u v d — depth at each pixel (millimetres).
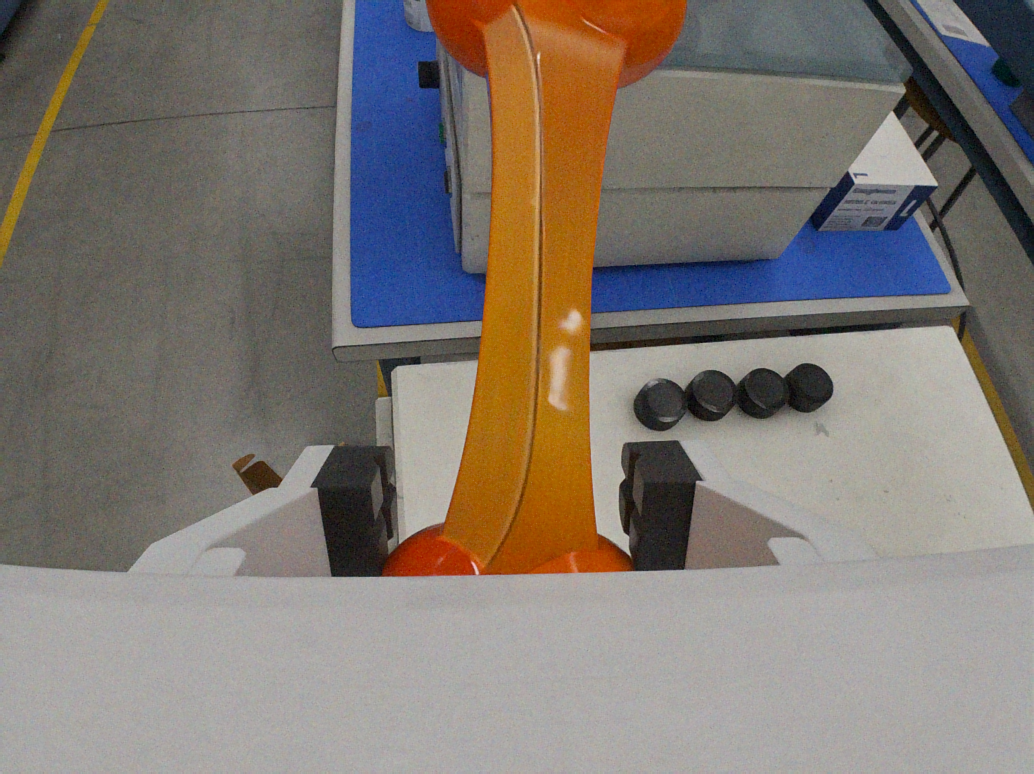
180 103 1824
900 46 1017
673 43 107
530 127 91
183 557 68
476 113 411
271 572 81
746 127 456
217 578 55
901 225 701
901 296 666
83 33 1956
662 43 104
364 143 673
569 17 96
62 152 1688
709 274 643
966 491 451
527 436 88
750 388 448
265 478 1177
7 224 1549
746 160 491
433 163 670
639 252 595
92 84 1834
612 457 431
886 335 511
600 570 91
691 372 470
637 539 95
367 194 640
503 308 89
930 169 2100
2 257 1499
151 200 1637
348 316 572
